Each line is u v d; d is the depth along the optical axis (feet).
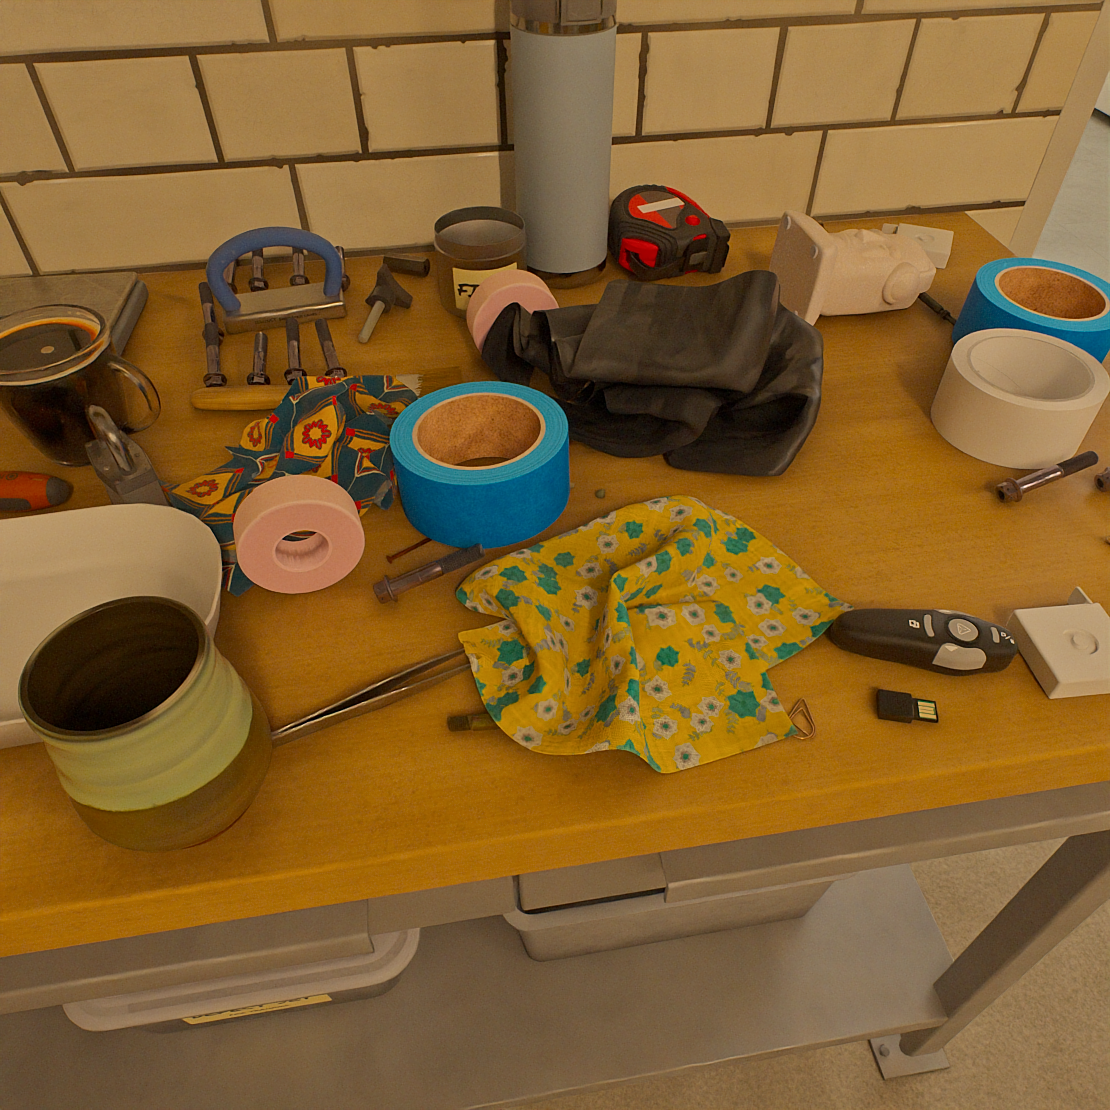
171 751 1.088
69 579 1.638
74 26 2.104
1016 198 2.856
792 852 1.613
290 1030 3.097
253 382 2.051
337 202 2.506
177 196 2.423
